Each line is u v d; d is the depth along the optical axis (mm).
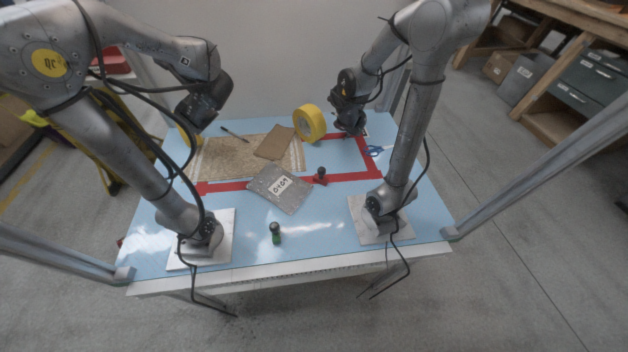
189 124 581
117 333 1068
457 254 1326
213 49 366
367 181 695
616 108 277
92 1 231
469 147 1909
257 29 647
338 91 520
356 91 476
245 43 672
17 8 183
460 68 2794
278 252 552
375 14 656
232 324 1095
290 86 804
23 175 1666
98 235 1377
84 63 222
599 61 1538
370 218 581
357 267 572
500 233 1413
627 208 1503
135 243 562
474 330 1091
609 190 1637
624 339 1074
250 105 845
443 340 1064
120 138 286
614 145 1780
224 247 548
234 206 633
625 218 1491
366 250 559
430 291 1198
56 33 195
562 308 1154
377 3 634
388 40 359
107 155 283
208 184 681
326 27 666
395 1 636
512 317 1127
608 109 284
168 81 732
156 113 2164
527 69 2092
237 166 723
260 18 626
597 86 1560
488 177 1702
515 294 1193
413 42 297
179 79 517
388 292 1193
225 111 851
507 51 2595
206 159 740
